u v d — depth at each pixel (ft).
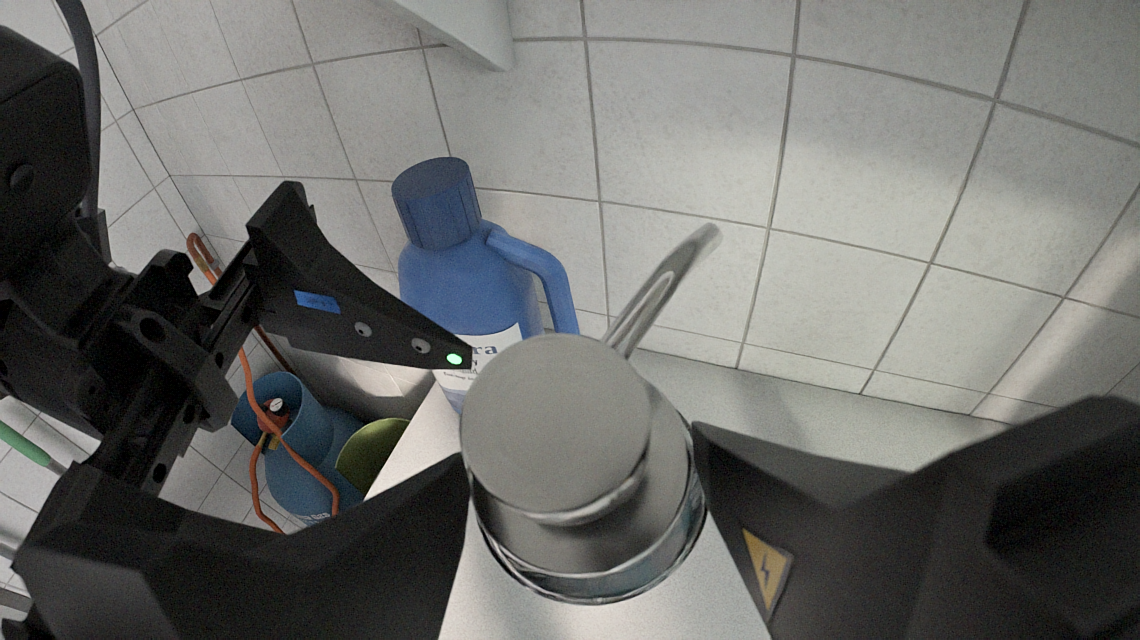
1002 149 0.790
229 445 3.077
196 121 1.811
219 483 2.990
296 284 0.451
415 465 1.547
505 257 1.203
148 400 0.325
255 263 0.445
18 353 0.281
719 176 1.189
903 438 1.375
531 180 1.430
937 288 1.122
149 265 0.347
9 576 1.425
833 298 1.309
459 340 0.460
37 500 1.635
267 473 3.046
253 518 3.334
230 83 1.555
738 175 1.164
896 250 1.108
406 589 0.226
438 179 1.076
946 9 0.663
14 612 3.106
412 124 1.423
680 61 1.005
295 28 1.266
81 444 1.922
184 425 0.356
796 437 1.458
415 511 0.254
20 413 1.563
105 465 0.270
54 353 0.285
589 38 1.045
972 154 0.838
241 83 1.533
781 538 0.203
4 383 0.299
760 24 0.868
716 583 1.177
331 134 1.576
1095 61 0.557
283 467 2.963
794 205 1.157
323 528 0.208
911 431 1.385
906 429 1.395
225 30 1.348
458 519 0.307
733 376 1.662
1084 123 0.645
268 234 0.410
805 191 1.115
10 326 0.281
